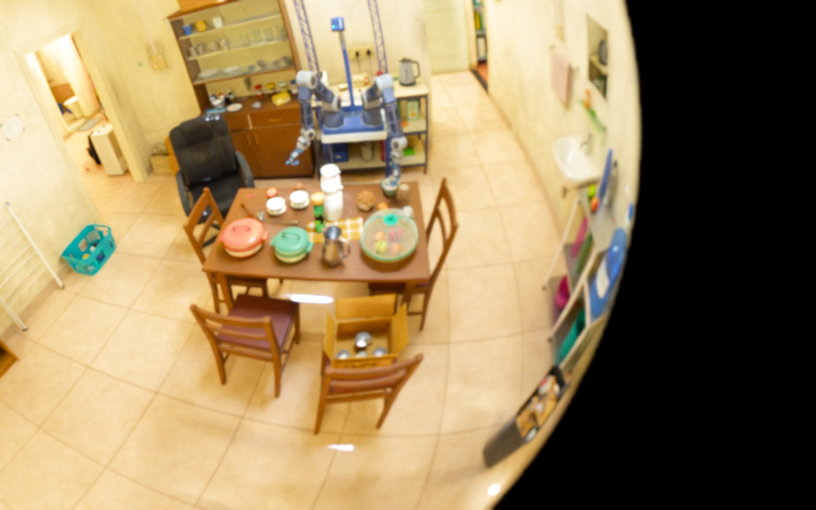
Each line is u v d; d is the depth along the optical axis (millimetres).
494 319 998
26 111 3335
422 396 1007
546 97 1170
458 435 627
